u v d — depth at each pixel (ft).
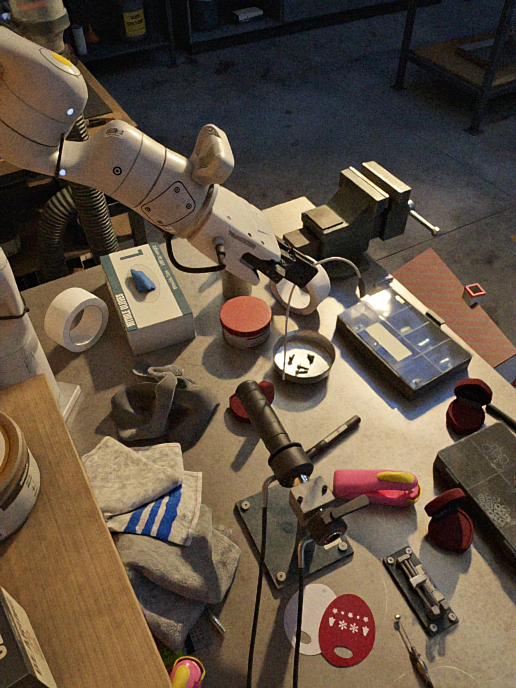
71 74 1.572
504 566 2.529
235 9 15.222
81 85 1.603
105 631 1.090
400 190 3.658
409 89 12.640
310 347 3.377
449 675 2.236
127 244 8.887
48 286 3.825
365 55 13.977
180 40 14.736
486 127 11.427
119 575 1.163
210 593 2.297
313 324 3.566
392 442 2.977
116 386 3.242
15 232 5.980
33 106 1.550
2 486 1.124
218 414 3.106
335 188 9.921
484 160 10.550
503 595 2.444
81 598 1.132
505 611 2.398
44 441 1.384
